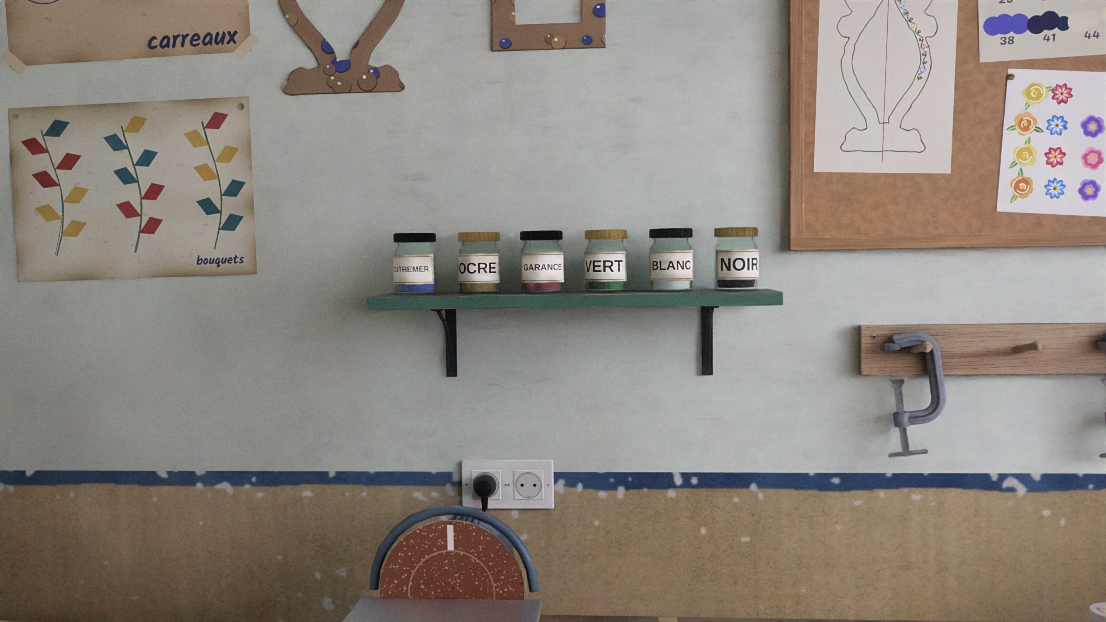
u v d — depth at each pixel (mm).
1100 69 1528
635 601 1652
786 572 1628
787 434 1615
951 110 1550
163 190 1678
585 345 1634
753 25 1582
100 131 1682
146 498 1714
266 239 1670
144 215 1683
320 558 1694
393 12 1624
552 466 1642
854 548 1616
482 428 1657
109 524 1722
